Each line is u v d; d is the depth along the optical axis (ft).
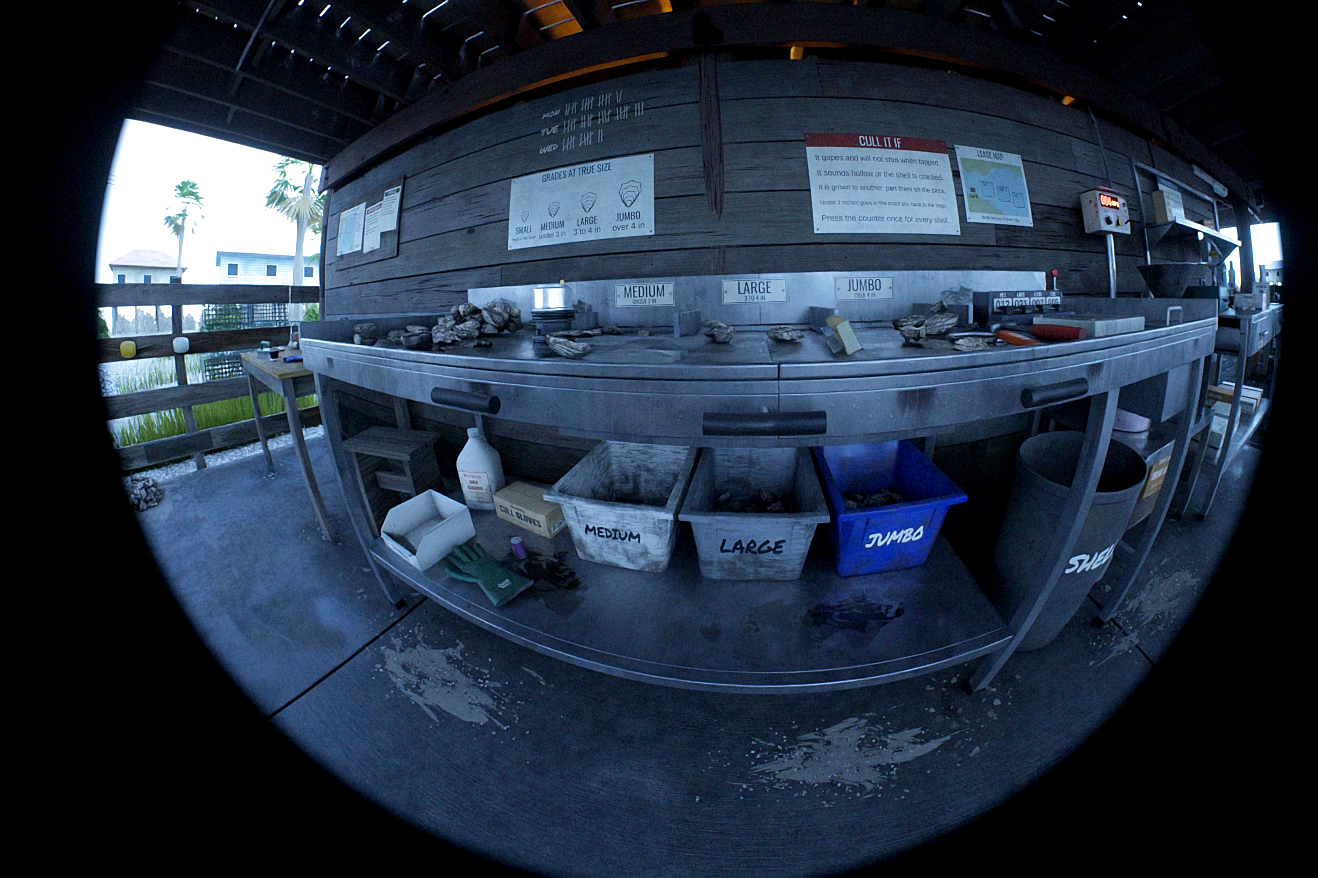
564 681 1.659
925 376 0.990
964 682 1.054
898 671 1.067
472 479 3.058
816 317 2.989
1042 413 2.936
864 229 3.402
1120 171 2.423
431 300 4.478
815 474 2.681
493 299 4.036
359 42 2.934
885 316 3.230
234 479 2.095
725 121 3.646
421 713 0.825
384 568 1.940
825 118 3.440
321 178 5.319
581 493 2.885
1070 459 1.813
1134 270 2.447
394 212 4.624
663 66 4.539
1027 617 0.877
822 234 3.494
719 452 3.469
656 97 3.784
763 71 3.546
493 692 1.341
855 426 1.043
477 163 4.283
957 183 3.166
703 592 2.160
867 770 0.620
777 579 2.216
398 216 4.602
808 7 3.288
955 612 1.361
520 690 1.449
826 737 1.029
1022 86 3.413
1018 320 1.880
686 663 1.444
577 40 3.859
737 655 1.493
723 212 3.676
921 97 3.195
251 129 2.714
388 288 4.719
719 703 1.529
